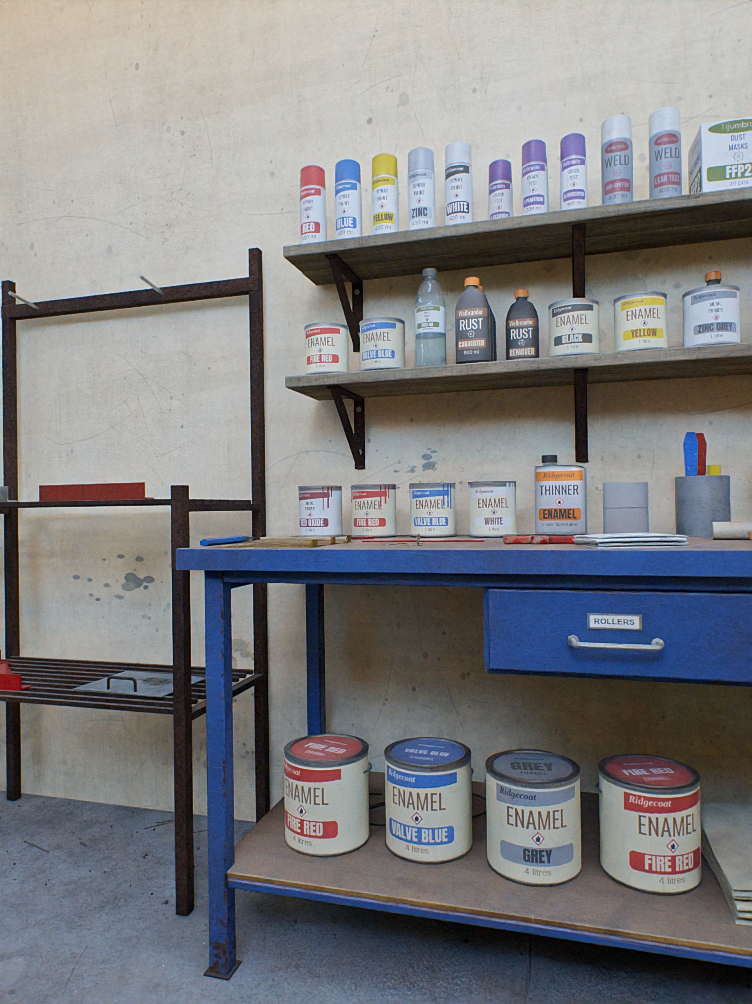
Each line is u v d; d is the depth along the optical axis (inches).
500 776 50.75
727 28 64.56
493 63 70.62
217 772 52.16
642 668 43.66
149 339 81.82
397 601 73.25
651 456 66.28
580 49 68.24
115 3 83.30
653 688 66.16
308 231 66.79
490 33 70.72
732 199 55.88
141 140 82.22
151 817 79.23
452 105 71.79
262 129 77.82
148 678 71.31
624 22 67.10
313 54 76.13
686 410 65.43
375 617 73.93
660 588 43.53
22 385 86.94
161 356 81.36
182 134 80.68
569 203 60.06
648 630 43.57
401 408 73.20
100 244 83.78
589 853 54.01
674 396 65.73
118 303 80.19
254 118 78.10
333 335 66.31
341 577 49.46
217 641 52.20
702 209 57.44
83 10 84.58
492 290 70.57
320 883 50.27
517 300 66.52
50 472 85.71
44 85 86.16
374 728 73.92
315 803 54.04
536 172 60.82
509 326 66.24
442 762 53.81
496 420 70.41
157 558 81.42
